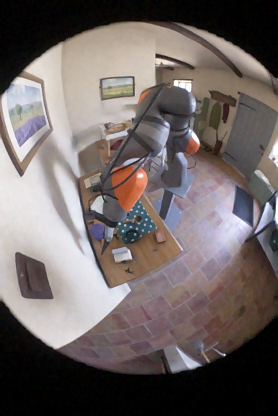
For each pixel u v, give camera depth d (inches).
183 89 9.85
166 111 13.37
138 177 13.52
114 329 22.57
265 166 58.41
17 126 3.88
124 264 19.59
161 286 38.29
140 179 13.82
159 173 40.41
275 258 26.66
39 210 8.29
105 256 20.35
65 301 4.86
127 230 24.17
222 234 52.21
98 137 54.33
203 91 75.93
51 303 3.24
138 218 25.70
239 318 16.33
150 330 23.35
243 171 84.94
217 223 56.71
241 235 50.25
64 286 6.32
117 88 37.05
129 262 19.90
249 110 45.72
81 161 58.87
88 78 25.61
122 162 16.40
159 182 37.57
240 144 75.53
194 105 11.46
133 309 30.96
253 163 70.02
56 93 15.91
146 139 12.14
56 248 8.89
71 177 27.49
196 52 22.74
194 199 67.51
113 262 19.70
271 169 52.59
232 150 87.83
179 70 75.25
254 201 66.70
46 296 3.19
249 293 25.49
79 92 29.51
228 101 59.70
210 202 66.14
